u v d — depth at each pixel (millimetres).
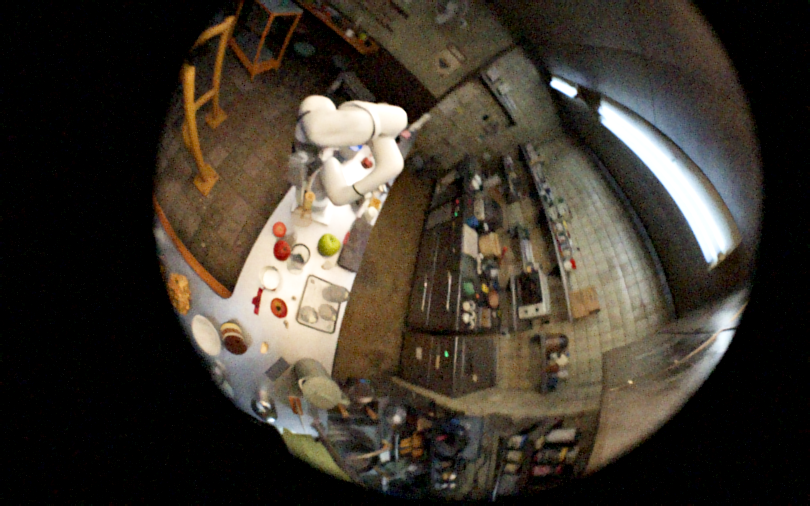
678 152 374
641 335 590
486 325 1331
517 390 878
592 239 1356
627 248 1068
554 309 1231
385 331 1368
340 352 937
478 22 1422
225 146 640
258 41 679
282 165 1185
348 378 781
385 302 1541
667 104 331
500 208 2204
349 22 1293
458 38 1584
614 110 799
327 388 209
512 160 2797
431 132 2535
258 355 167
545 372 779
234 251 596
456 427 419
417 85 2032
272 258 396
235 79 633
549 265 1517
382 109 387
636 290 831
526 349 1139
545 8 675
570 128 2275
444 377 912
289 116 1334
